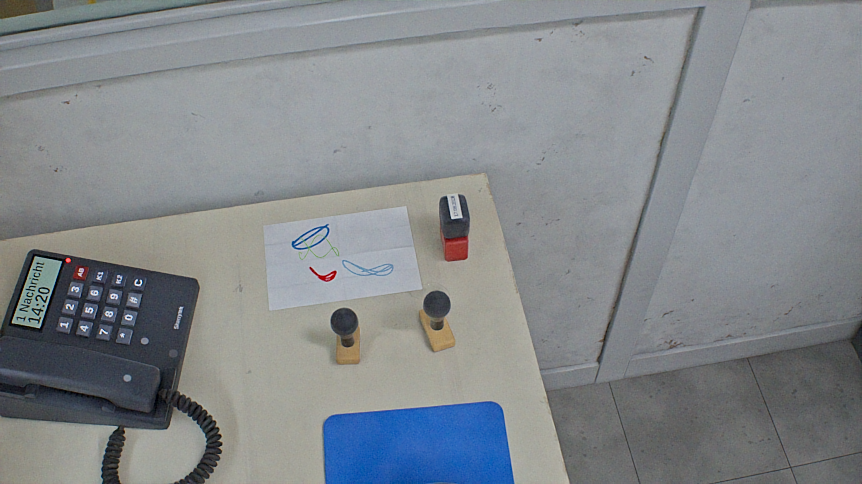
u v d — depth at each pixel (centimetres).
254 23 93.5
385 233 108.4
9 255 107.8
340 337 96.4
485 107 110.6
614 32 103.6
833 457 166.0
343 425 93.0
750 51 109.4
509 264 105.4
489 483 88.9
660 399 174.9
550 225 133.0
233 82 100.6
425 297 94.8
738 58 110.1
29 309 94.8
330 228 109.1
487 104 110.2
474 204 110.9
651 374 178.3
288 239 108.2
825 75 115.1
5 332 92.7
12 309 94.5
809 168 131.7
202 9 93.4
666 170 124.6
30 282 96.7
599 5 97.5
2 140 101.4
